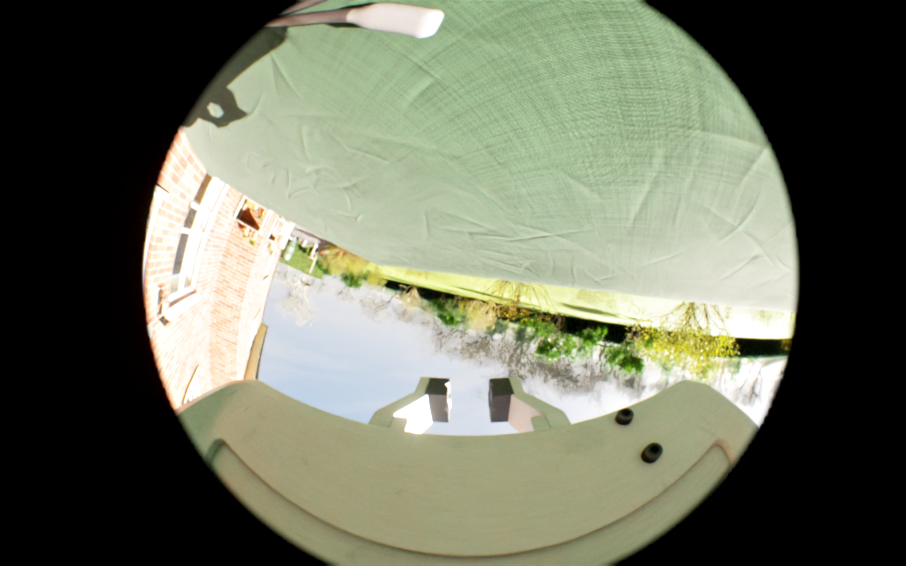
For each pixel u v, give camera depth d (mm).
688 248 86
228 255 1865
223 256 1764
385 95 64
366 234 320
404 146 101
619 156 63
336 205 222
